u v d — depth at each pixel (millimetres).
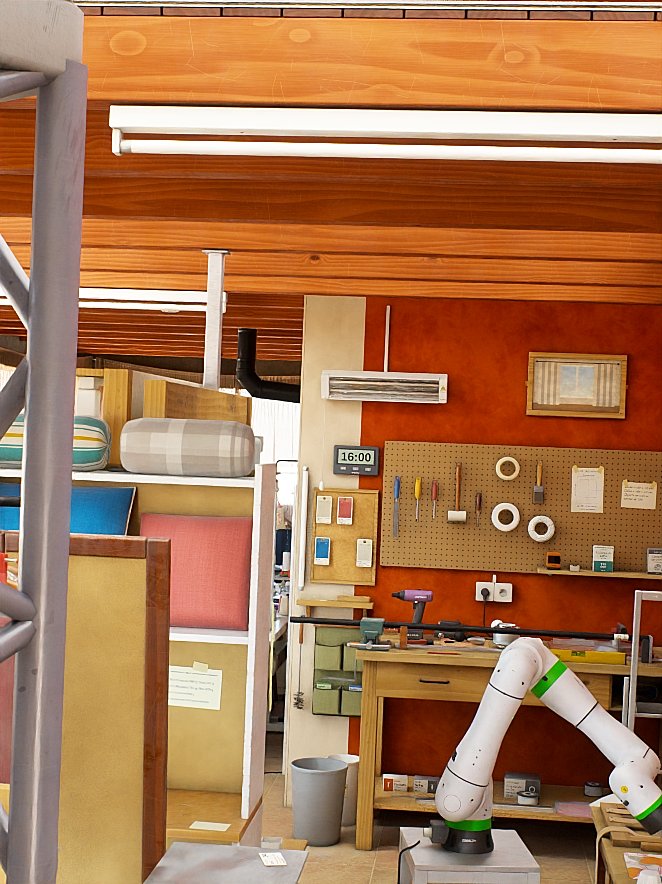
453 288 6226
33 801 255
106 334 10064
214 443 3484
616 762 3915
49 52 251
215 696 3697
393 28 2651
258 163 3402
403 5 2654
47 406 254
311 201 4117
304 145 2702
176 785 3710
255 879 2252
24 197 4205
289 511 12637
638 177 3310
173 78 2694
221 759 3697
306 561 6743
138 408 4012
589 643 6448
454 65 2639
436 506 6656
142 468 3526
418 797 6250
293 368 12673
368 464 6686
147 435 3505
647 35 2603
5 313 8658
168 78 2695
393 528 6630
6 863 260
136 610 2610
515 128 2644
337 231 4834
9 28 244
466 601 6665
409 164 3365
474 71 2635
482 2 2630
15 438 3534
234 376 12728
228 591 3546
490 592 6611
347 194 4106
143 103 2722
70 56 255
